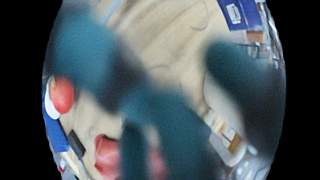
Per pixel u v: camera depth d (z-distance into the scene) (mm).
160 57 128
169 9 112
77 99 93
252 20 277
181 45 132
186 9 119
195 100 165
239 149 67
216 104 124
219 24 144
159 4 106
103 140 115
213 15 135
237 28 632
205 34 140
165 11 112
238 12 422
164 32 120
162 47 125
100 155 98
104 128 124
